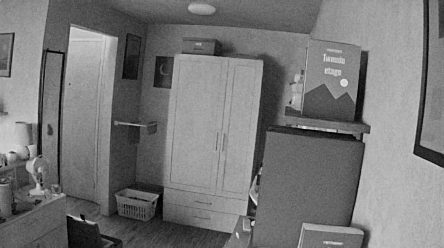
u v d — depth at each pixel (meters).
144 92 4.519
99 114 4.122
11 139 2.569
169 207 3.941
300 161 0.836
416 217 0.421
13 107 2.534
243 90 3.661
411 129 0.498
